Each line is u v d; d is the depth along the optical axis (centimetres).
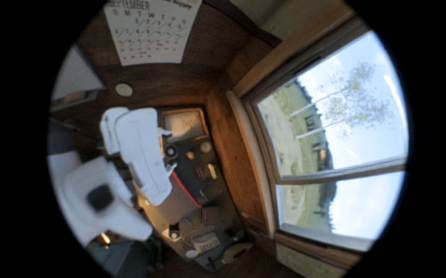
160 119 47.1
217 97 52.0
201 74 39.2
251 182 40.2
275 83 23.8
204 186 51.6
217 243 31.4
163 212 24.0
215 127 61.2
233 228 47.6
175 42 14.3
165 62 21.3
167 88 37.6
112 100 15.3
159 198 10.6
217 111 55.1
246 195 45.2
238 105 35.4
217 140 62.2
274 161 31.1
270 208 28.8
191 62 28.8
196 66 32.2
